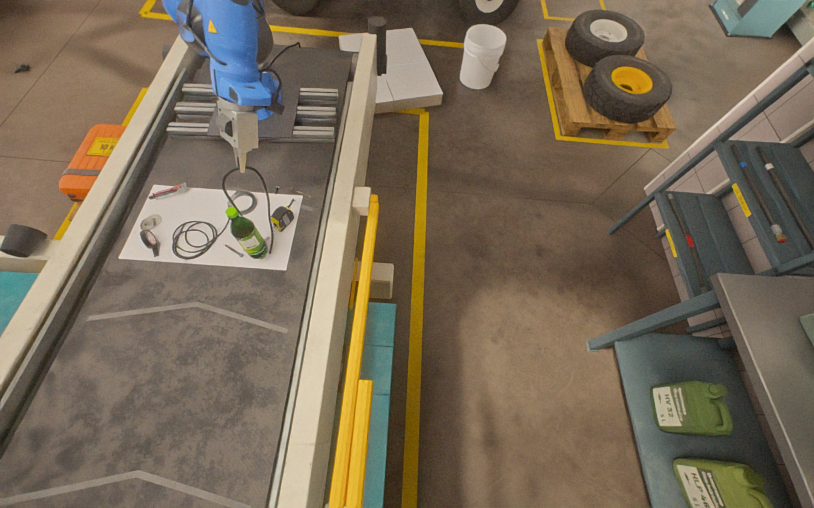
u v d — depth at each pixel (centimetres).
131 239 104.3
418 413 174.5
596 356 192.5
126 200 109.2
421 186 237.9
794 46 336.0
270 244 105.3
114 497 76.8
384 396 112.9
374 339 121.0
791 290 114.8
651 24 342.4
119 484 77.8
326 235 102.8
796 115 158.9
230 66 65.5
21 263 153.3
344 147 118.5
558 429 174.8
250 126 73.6
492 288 207.3
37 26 288.2
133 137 115.3
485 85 285.5
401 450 166.9
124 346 90.7
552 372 187.3
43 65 268.9
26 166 227.3
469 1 303.7
